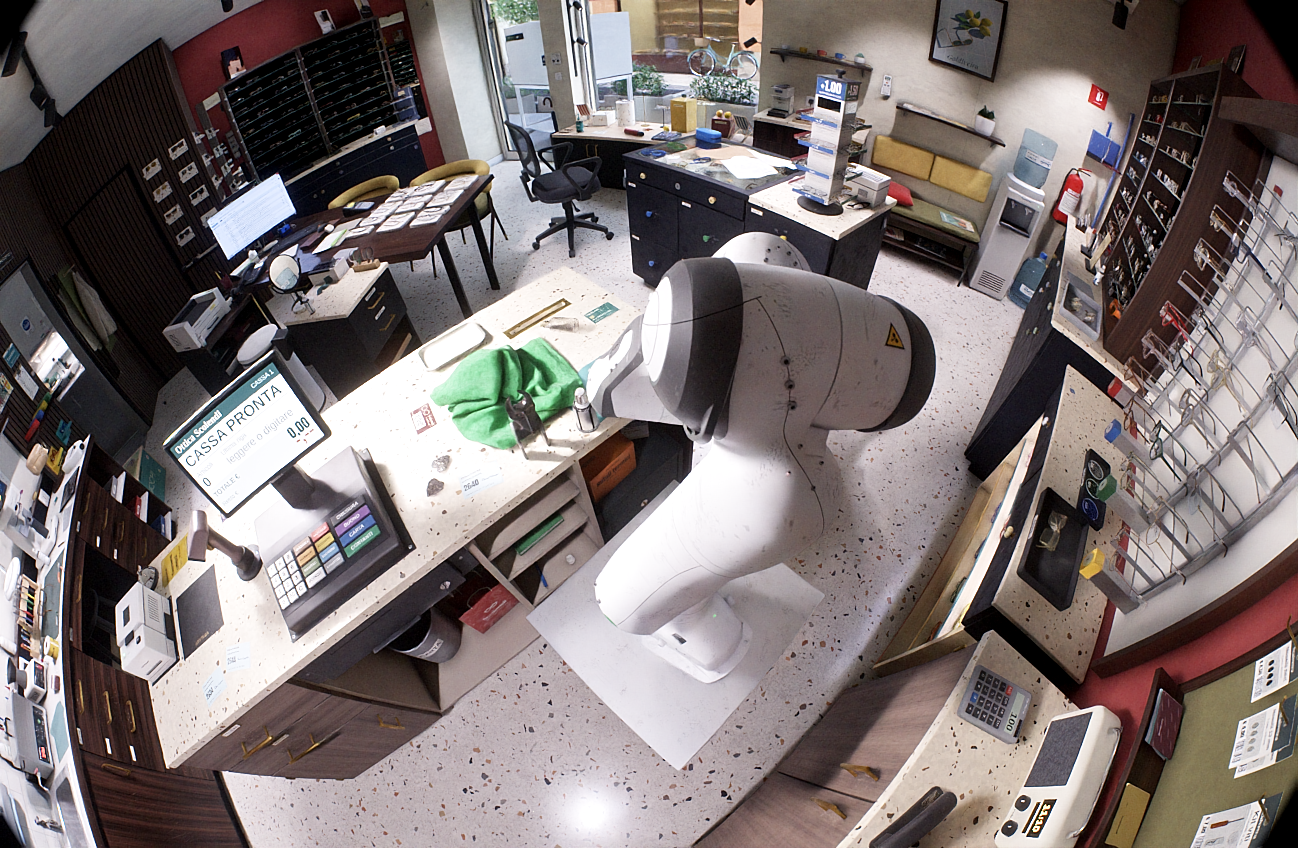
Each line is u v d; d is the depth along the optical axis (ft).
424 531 2.603
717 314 0.767
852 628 4.778
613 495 4.169
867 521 5.636
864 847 1.374
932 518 5.551
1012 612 2.208
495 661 4.473
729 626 2.344
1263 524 0.608
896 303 0.899
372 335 6.024
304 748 2.542
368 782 3.722
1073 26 3.440
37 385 3.042
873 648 4.588
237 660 1.967
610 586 1.559
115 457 7.344
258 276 6.672
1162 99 2.091
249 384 1.935
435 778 3.861
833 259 5.299
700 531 1.082
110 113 3.358
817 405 0.851
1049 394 4.170
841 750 2.707
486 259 8.841
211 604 2.201
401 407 3.279
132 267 6.516
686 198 6.585
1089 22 3.054
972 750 1.563
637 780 3.917
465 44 11.301
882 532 5.513
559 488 3.425
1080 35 3.475
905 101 7.485
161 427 7.867
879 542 5.430
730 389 0.819
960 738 1.623
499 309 3.968
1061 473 2.794
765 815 2.706
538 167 8.259
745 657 2.454
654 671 2.441
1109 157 4.909
